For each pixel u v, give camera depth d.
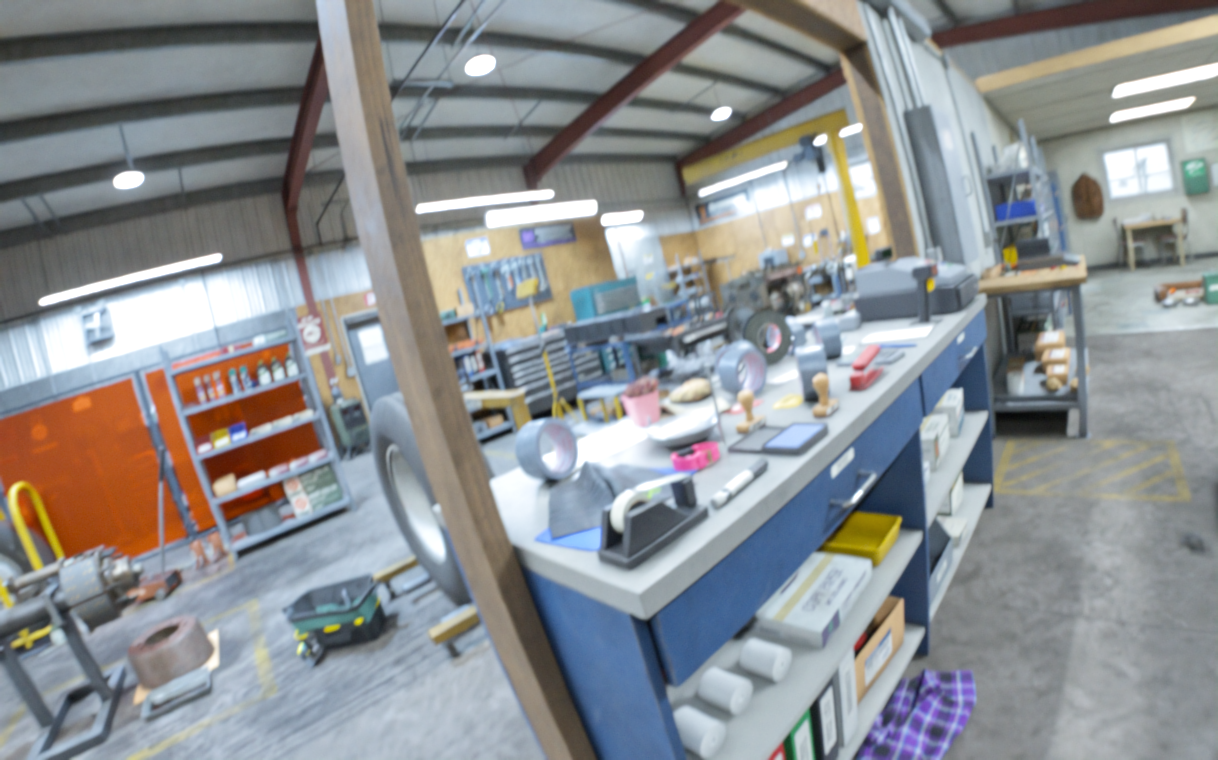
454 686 1.774
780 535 0.738
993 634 1.335
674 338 3.814
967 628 1.406
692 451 0.894
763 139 7.879
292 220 7.000
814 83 9.775
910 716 1.137
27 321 4.545
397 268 0.624
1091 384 2.878
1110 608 1.211
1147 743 0.781
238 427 3.944
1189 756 0.699
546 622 0.744
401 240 0.627
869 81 1.913
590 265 7.396
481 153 9.071
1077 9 5.900
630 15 6.104
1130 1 5.277
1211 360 2.517
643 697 0.606
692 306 12.731
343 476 4.313
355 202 0.682
